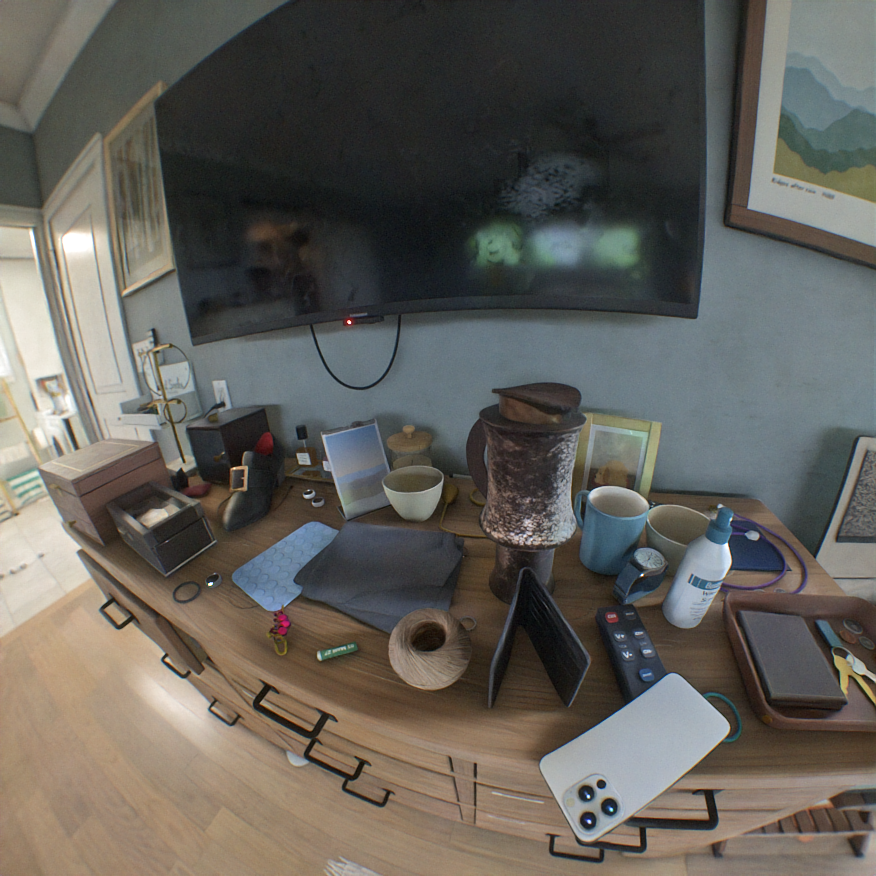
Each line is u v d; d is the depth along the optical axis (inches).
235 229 17.12
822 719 6.15
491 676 8.31
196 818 19.31
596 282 13.93
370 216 15.08
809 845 13.72
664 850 14.45
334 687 10.04
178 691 32.91
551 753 7.48
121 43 17.23
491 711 9.29
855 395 15.59
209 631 11.66
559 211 12.85
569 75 9.50
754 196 13.23
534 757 7.65
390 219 14.95
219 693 23.46
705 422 20.45
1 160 23.28
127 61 18.17
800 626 9.15
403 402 26.67
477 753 7.98
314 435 30.77
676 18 6.93
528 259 14.32
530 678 10.41
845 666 7.30
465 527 19.92
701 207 10.78
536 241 13.81
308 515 21.35
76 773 19.01
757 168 12.40
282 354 28.20
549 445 10.51
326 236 16.14
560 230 13.26
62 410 65.36
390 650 10.09
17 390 73.30
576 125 10.64
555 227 13.26
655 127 9.69
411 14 9.20
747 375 18.24
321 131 13.14
